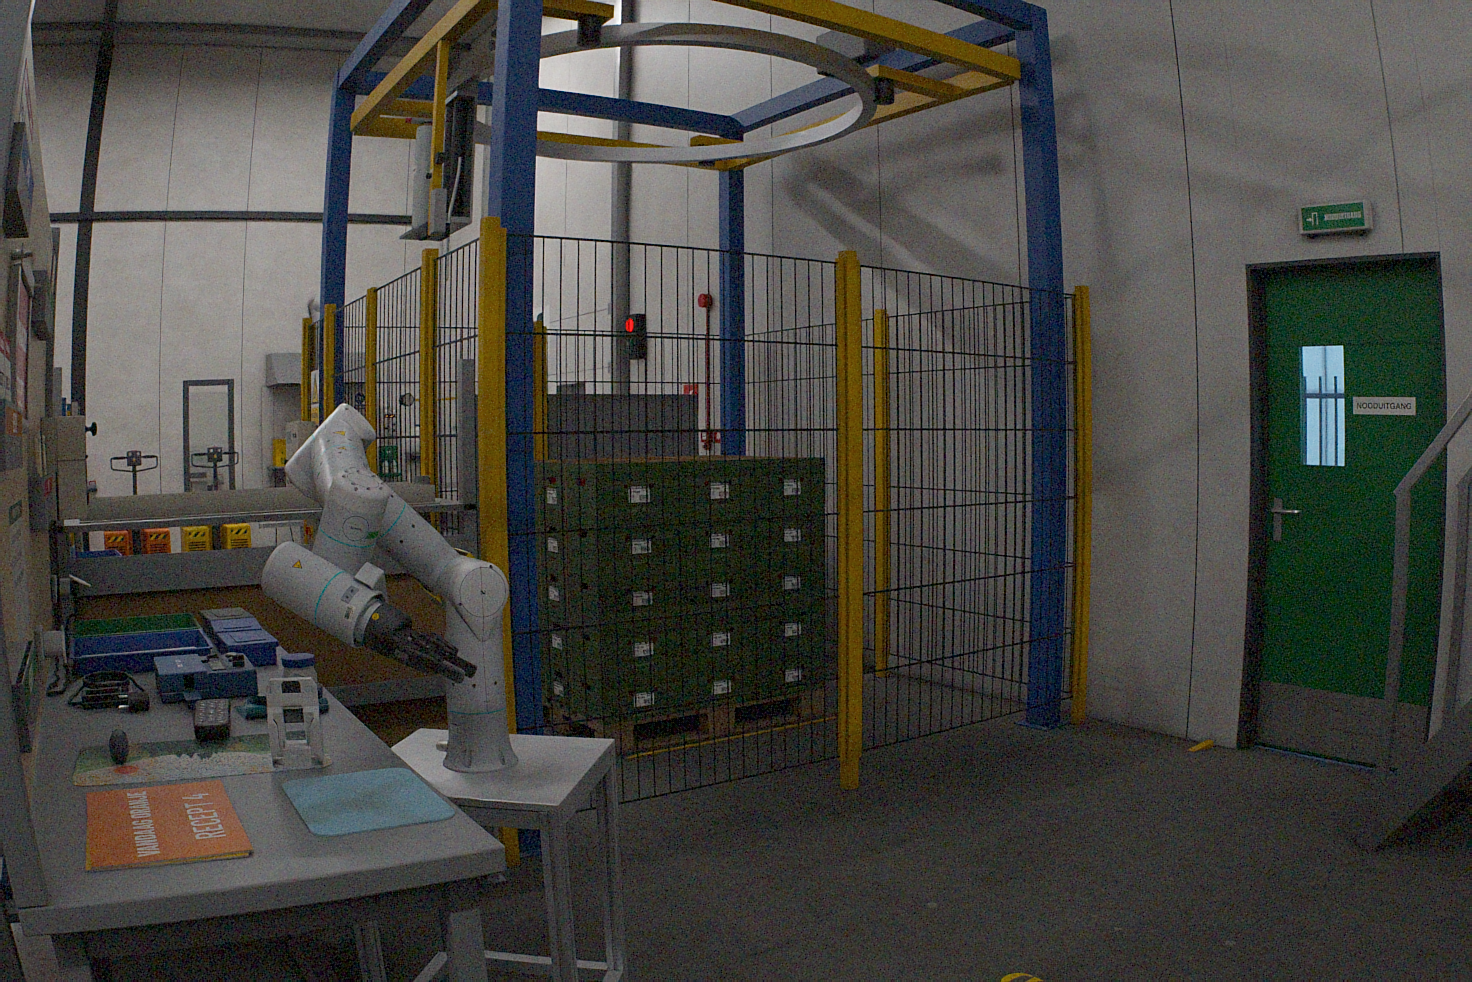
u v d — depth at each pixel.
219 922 1.052
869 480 6.395
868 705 5.534
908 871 3.345
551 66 9.754
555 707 5.013
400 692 3.044
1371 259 3.783
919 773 4.377
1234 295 4.347
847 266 4.038
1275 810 3.634
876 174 6.177
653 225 8.267
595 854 3.506
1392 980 2.258
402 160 11.910
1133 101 4.668
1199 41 4.316
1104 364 4.967
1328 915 2.707
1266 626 4.425
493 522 3.292
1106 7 4.715
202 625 2.721
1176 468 4.671
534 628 3.482
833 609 6.727
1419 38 3.423
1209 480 4.528
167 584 2.624
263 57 10.744
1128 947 2.691
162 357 10.444
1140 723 4.883
